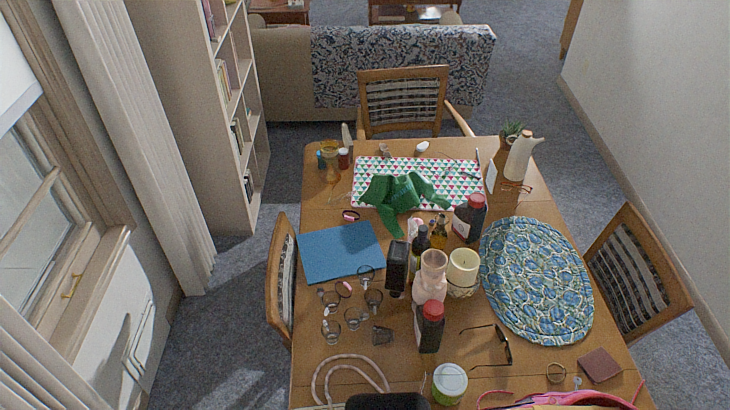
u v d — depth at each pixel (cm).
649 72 276.0
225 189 253.8
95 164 168.7
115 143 174.9
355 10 526.4
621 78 306.2
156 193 192.5
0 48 126.9
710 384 209.5
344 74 317.3
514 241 176.1
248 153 271.7
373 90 253.9
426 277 140.0
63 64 151.7
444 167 208.3
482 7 528.8
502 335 145.2
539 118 366.0
